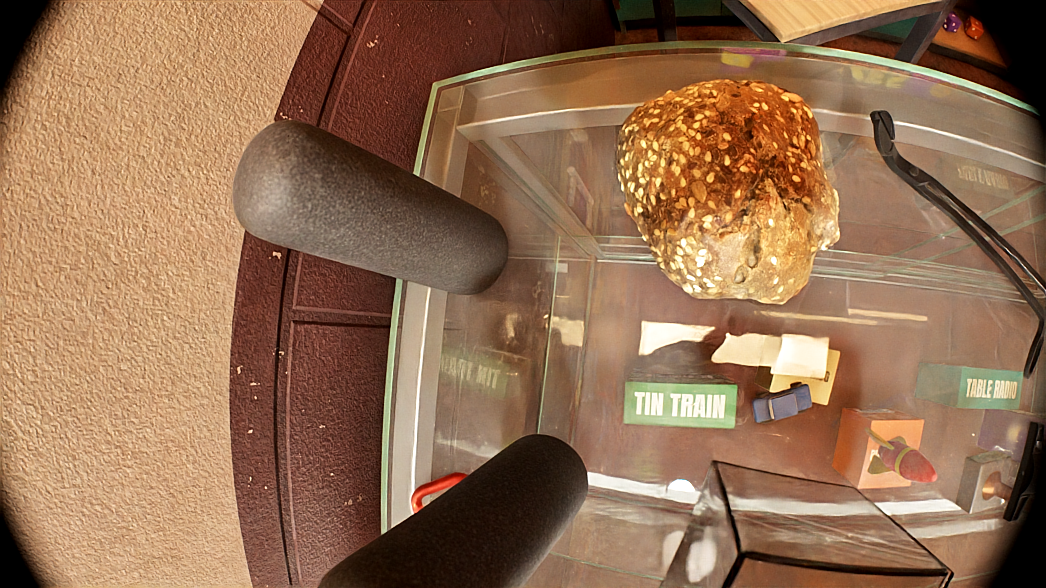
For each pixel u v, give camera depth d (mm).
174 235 119
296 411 192
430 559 73
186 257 126
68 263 72
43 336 62
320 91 182
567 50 620
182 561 108
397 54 234
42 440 56
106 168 82
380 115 232
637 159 145
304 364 197
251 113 145
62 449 64
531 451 150
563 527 127
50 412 62
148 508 99
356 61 201
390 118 242
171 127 107
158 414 113
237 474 151
